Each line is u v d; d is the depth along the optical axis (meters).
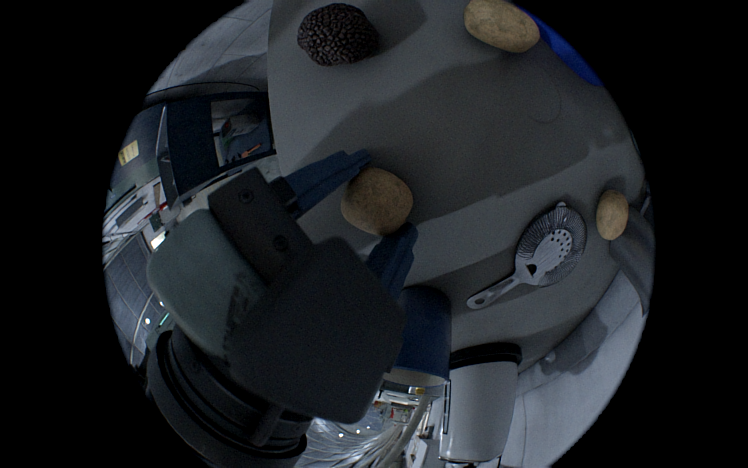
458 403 0.177
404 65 0.074
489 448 0.078
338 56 0.059
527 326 0.177
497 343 0.213
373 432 12.656
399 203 0.107
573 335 0.147
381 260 0.111
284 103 0.107
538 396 0.173
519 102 0.062
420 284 0.184
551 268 0.114
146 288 1.791
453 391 0.204
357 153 0.096
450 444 0.120
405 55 0.068
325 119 0.112
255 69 0.386
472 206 0.122
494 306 0.173
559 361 0.158
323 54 0.056
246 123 0.684
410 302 0.167
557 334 0.169
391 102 0.095
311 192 0.067
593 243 0.082
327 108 0.106
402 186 0.109
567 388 0.098
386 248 0.121
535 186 0.092
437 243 0.151
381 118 0.104
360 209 0.108
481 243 0.137
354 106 0.102
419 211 0.139
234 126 0.608
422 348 0.121
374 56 0.072
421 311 0.154
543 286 0.127
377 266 0.108
